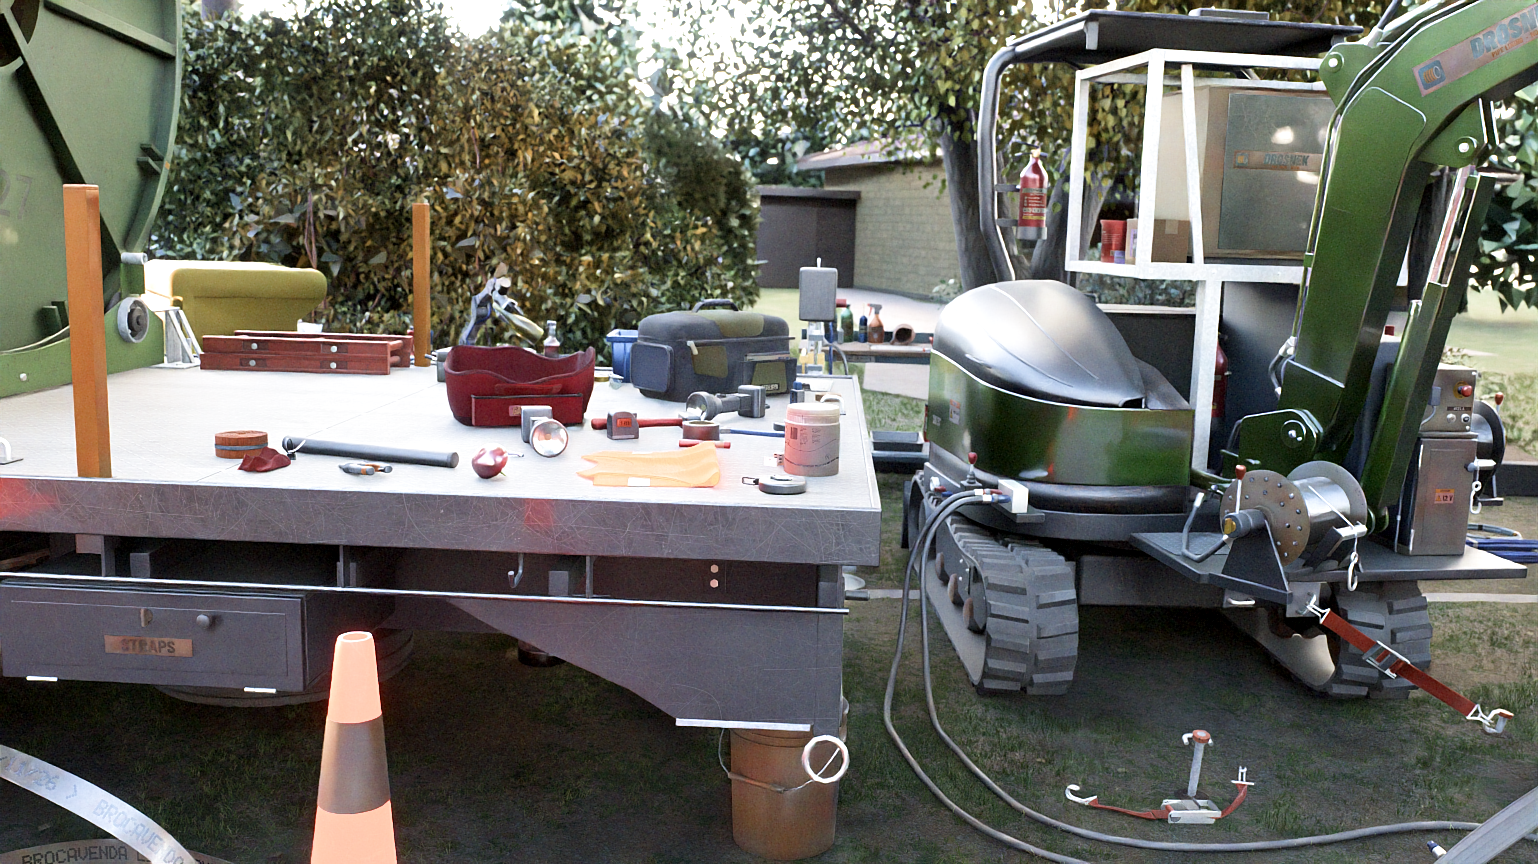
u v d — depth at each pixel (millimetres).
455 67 9214
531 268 8685
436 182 8744
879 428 10089
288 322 6029
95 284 2718
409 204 8775
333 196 8682
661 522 2686
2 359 3855
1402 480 4186
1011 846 3343
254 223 8760
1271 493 3914
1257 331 5072
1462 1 3814
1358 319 4132
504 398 3586
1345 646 4268
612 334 4734
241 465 2923
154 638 2857
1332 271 4189
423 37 9506
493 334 9019
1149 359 5341
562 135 9220
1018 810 3543
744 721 2816
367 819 2045
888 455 7670
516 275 8913
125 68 4662
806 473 3048
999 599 4278
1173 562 4216
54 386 4210
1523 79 3752
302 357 4748
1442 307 3946
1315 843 3385
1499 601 5778
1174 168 4902
